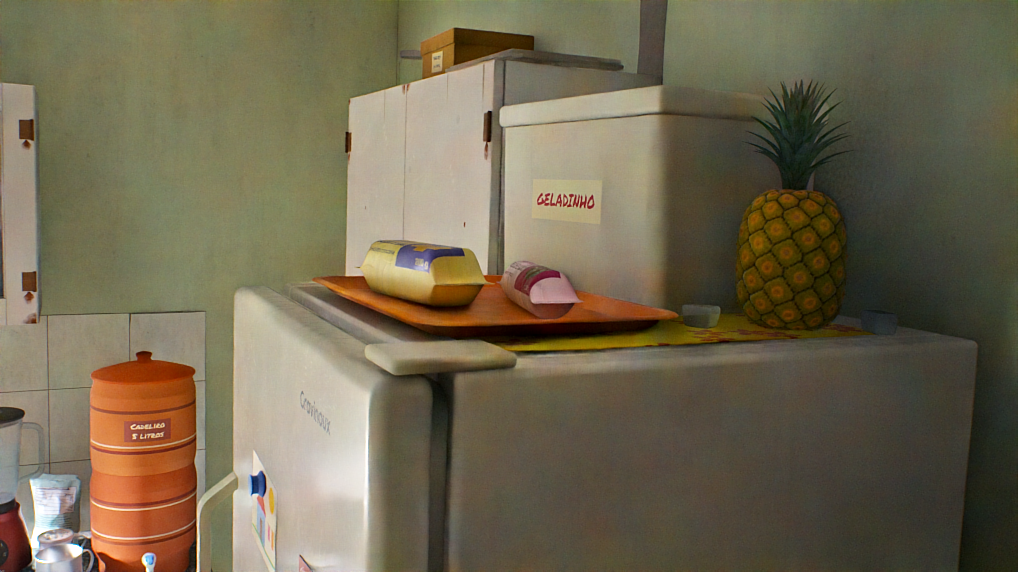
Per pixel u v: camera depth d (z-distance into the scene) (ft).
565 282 2.886
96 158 7.807
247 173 8.373
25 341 7.694
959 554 3.022
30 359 7.725
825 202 2.929
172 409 6.957
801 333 2.907
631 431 2.376
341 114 8.697
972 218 3.234
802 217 2.878
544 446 2.265
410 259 3.152
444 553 2.228
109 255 7.934
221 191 8.290
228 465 8.584
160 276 8.139
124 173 7.917
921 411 2.858
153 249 8.088
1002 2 3.122
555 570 2.319
